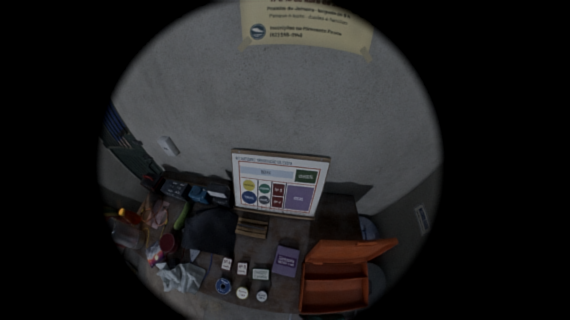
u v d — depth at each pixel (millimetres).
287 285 391
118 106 390
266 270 424
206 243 492
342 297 328
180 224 519
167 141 520
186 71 292
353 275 383
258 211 593
